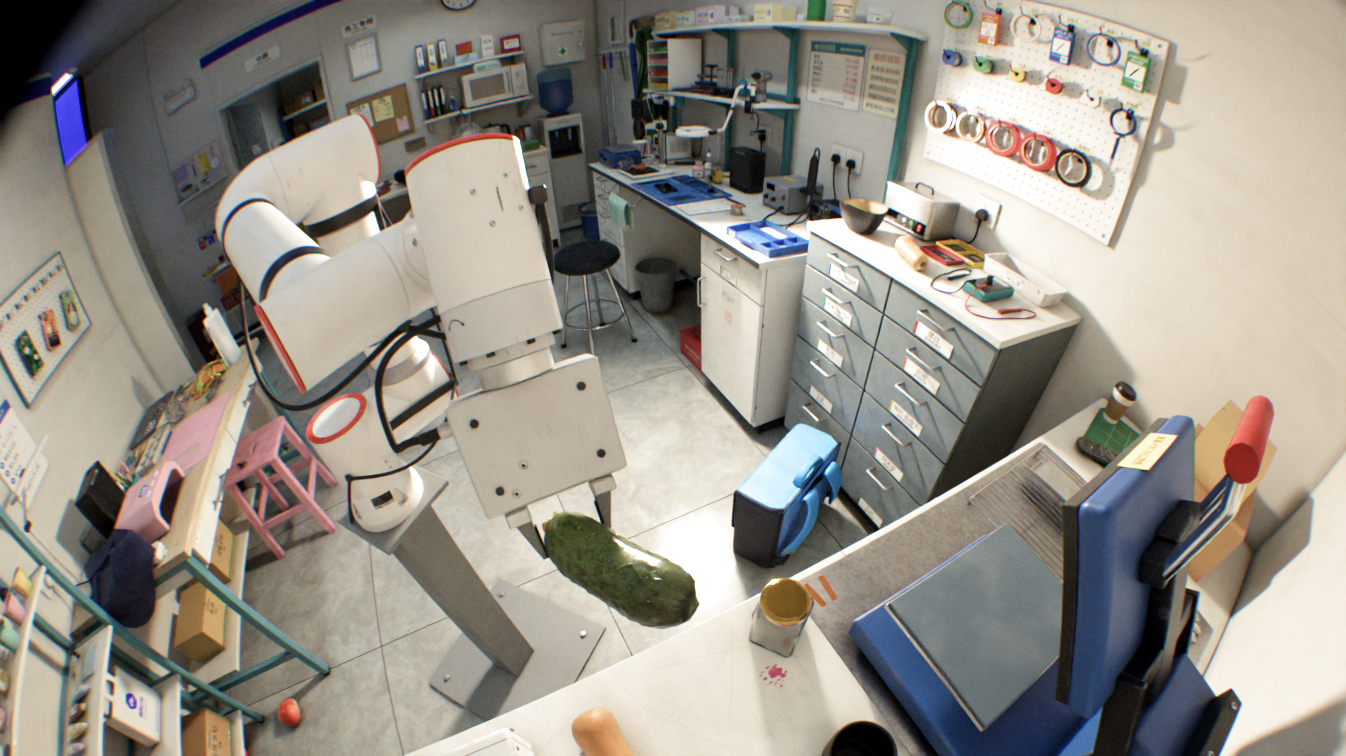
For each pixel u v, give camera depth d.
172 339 1.136
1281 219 0.437
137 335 0.984
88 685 0.438
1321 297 0.422
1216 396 0.783
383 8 1.637
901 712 0.608
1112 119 0.670
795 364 1.690
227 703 0.994
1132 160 0.703
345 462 0.637
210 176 1.680
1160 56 0.462
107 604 0.577
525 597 1.527
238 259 0.271
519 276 0.261
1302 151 0.294
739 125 1.947
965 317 0.973
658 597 0.296
